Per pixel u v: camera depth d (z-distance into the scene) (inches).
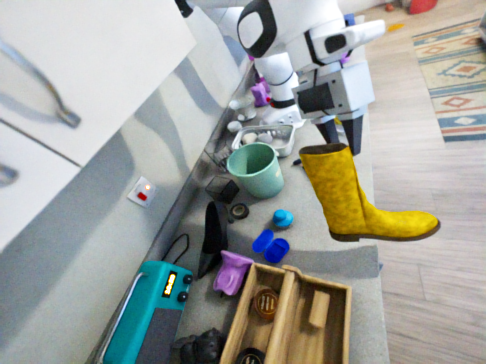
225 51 46.32
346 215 17.86
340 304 19.90
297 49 13.40
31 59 8.42
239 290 23.84
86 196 22.06
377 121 79.73
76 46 9.73
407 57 98.14
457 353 39.68
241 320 20.54
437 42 97.49
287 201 29.14
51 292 19.72
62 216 20.28
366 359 17.53
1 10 7.85
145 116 28.35
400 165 65.53
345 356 16.00
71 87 9.51
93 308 22.80
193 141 37.01
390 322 44.44
